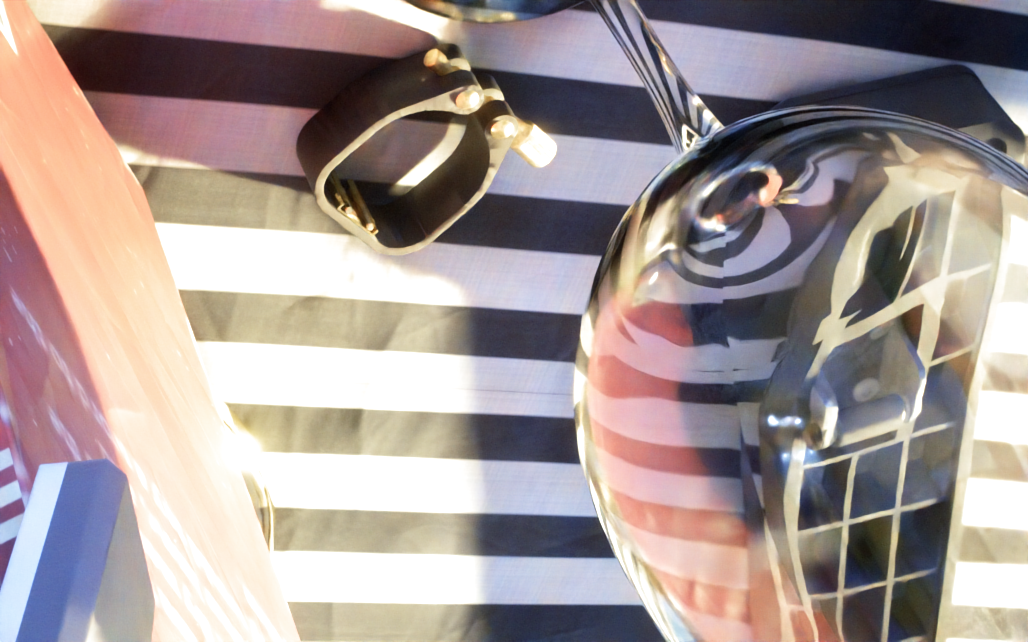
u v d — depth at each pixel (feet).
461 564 1.960
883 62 1.751
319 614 1.949
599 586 2.029
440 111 1.658
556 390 1.864
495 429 1.870
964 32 1.755
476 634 2.023
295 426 1.805
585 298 1.811
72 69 1.543
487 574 1.978
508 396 1.851
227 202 1.651
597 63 1.673
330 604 1.945
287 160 1.644
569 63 1.666
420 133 1.665
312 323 1.744
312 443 1.822
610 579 2.028
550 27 1.641
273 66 1.591
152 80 1.568
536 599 2.016
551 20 1.637
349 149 1.589
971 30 1.755
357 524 1.894
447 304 1.773
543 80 1.668
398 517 1.902
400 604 1.970
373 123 1.582
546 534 1.967
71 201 1.306
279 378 1.770
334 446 1.831
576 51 1.661
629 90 1.697
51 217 1.222
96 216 1.367
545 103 1.682
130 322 1.309
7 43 1.344
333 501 1.869
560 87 1.677
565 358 1.845
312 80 1.608
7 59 1.318
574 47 1.658
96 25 1.528
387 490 1.879
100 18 1.525
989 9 1.747
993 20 1.755
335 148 1.593
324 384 1.786
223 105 1.599
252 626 1.228
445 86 1.587
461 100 1.588
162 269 1.527
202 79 1.580
